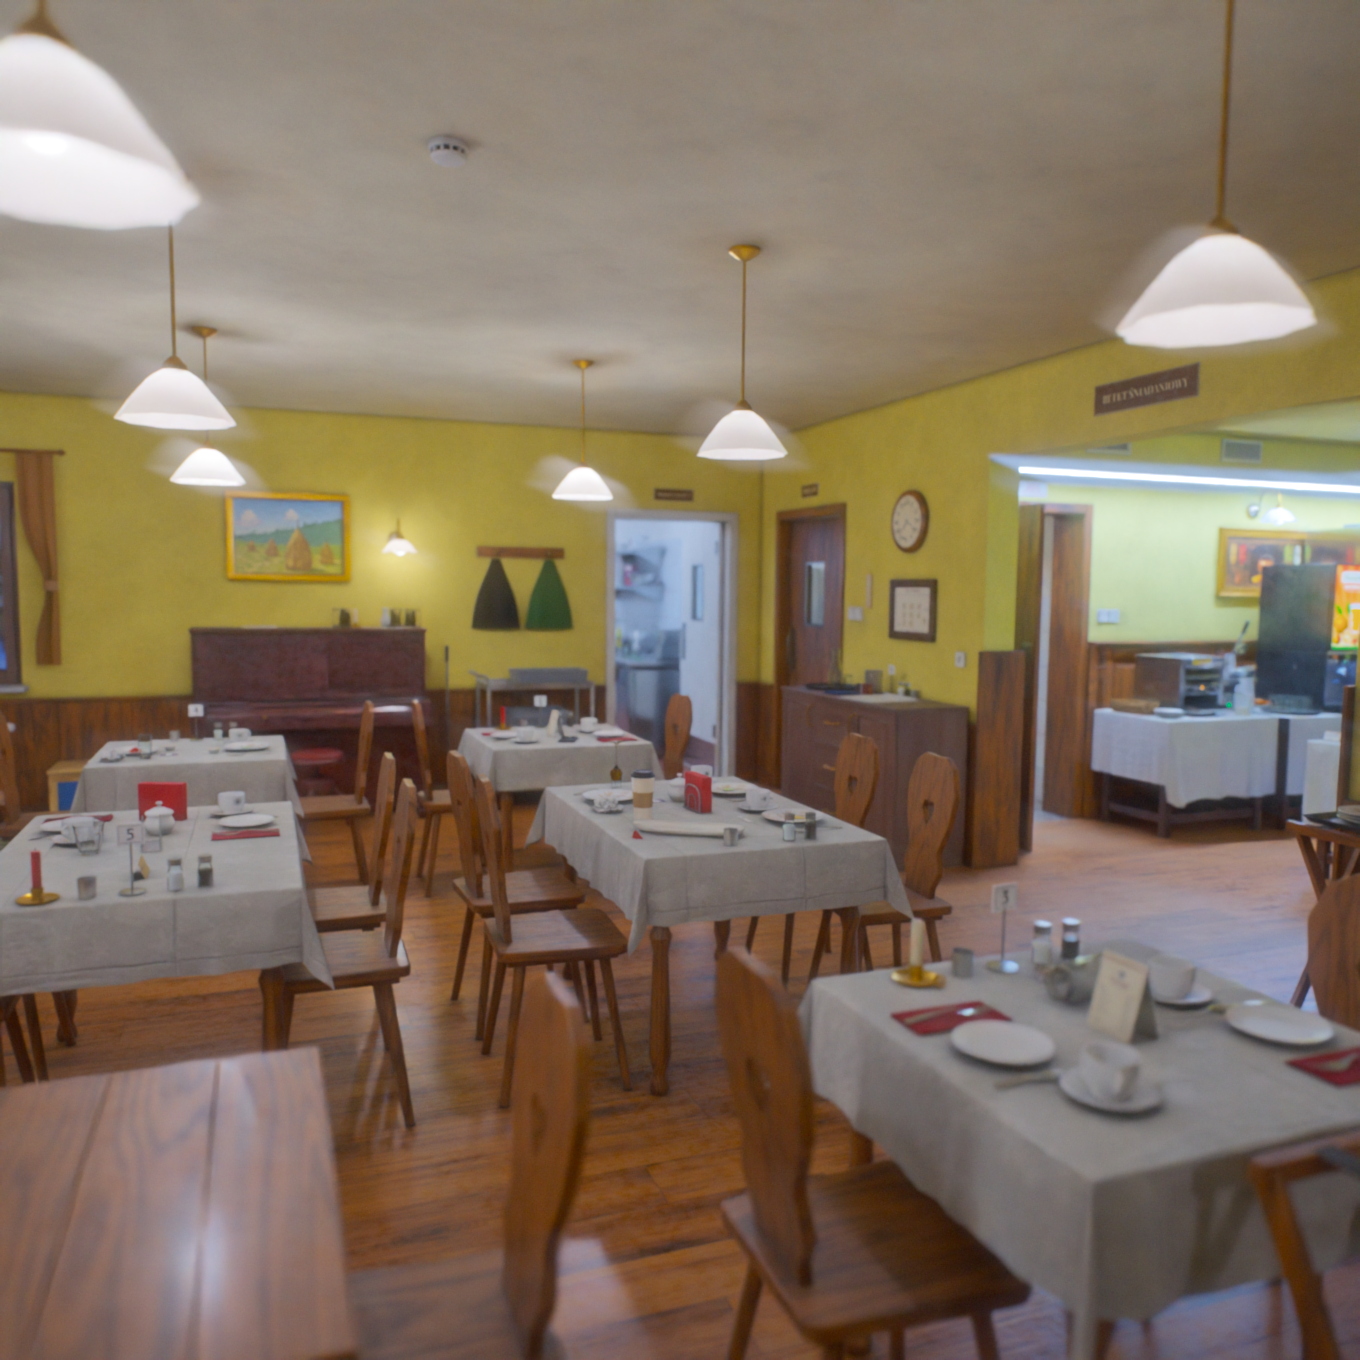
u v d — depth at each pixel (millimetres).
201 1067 1791
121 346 5442
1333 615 7207
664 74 2497
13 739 6906
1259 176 3070
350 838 6669
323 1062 3543
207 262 4000
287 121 2772
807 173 3083
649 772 3679
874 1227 1863
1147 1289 1493
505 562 7937
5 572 6874
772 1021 1649
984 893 5602
